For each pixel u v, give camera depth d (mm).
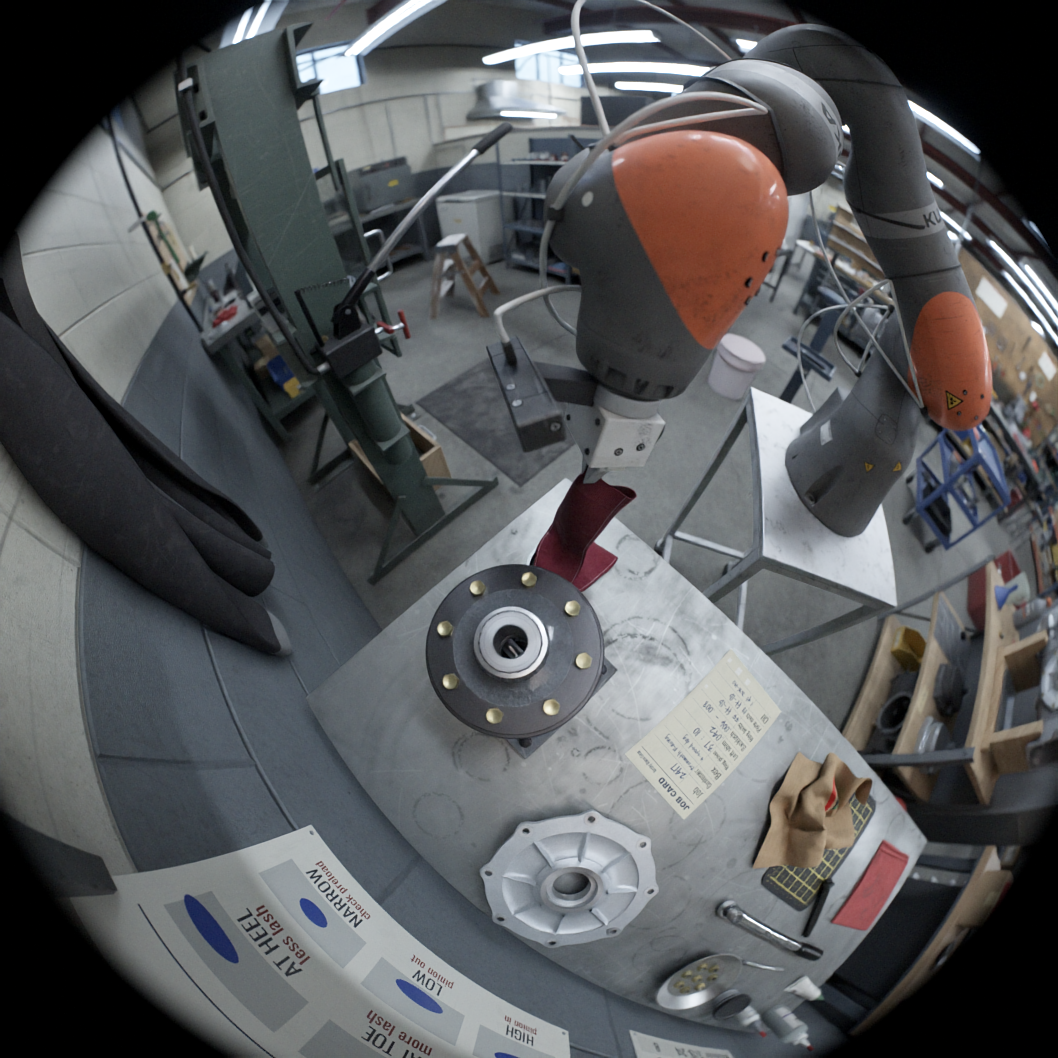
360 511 1601
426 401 1933
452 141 2144
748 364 1618
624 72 1833
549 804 359
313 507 1632
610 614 473
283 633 474
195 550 281
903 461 314
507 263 2871
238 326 1127
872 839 227
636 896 258
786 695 394
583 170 120
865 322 848
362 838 291
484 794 368
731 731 382
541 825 317
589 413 272
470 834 341
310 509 1627
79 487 122
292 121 176
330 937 119
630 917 242
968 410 150
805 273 3885
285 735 337
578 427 296
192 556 272
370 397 716
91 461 133
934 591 808
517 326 2305
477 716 289
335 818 286
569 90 2105
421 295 2735
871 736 858
